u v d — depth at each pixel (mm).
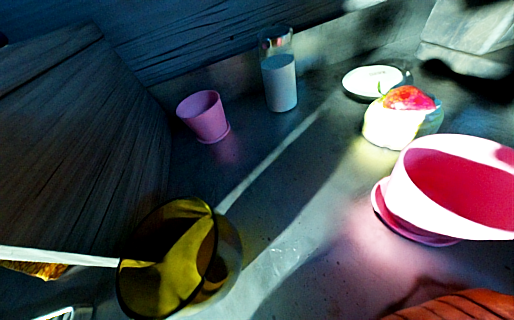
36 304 190
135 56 284
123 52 276
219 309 149
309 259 157
